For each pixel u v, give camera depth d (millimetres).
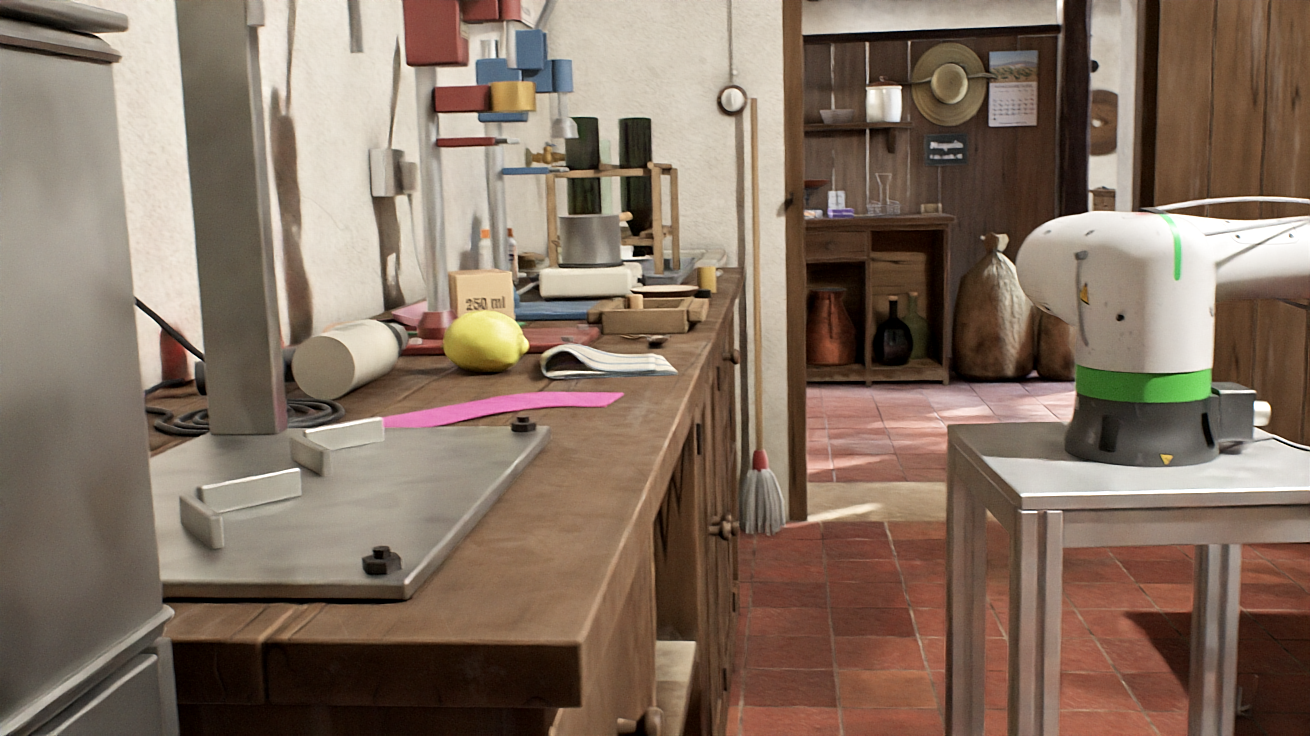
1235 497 1186
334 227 1983
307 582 675
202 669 628
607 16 3776
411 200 2184
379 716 650
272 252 1067
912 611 3122
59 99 485
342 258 2017
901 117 6654
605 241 2306
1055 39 6501
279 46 1774
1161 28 3517
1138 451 1283
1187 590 3219
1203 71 3497
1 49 449
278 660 624
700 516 1787
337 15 2009
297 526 783
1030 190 6632
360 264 2103
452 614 651
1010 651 1244
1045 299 1459
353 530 770
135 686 533
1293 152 3450
